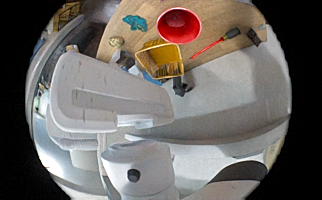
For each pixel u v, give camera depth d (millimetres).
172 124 430
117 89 85
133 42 285
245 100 191
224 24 144
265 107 106
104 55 332
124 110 88
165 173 60
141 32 242
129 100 98
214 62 328
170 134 419
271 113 72
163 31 181
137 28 220
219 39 208
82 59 53
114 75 86
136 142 110
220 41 210
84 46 726
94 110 57
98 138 480
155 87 153
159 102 149
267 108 95
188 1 111
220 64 302
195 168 251
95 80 65
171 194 51
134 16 172
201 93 356
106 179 322
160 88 168
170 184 56
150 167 55
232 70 252
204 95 342
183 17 170
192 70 424
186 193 195
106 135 529
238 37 160
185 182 241
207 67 356
